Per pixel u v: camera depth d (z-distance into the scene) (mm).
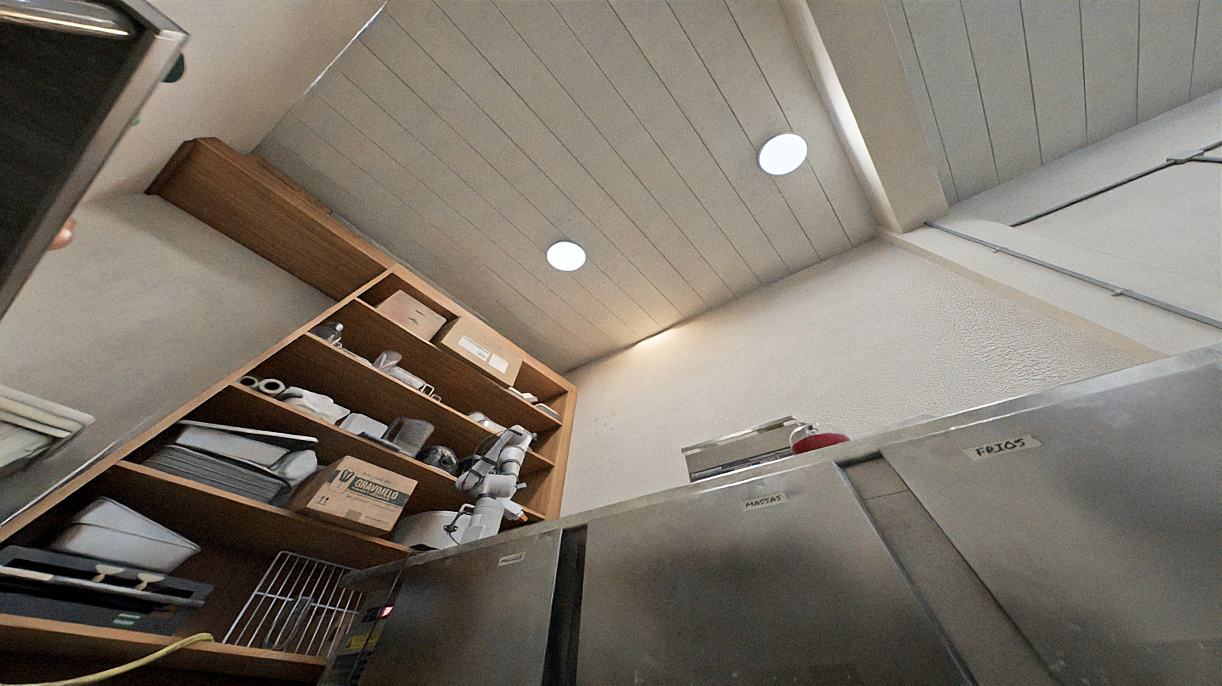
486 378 2343
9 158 558
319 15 1579
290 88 1906
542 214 2467
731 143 2164
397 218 2493
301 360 1741
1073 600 367
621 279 2790
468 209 2446
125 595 929
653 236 2556
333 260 2214
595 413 2717
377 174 2305
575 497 2175
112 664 1096
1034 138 2127
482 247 2628
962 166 2231
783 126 2102
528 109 2062
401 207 2442
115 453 1026
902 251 2299
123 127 527
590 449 2435
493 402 2496
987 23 1799
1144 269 1382
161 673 1147
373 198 2405
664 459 2037
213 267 1969
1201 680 303
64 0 379
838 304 2241
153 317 1656
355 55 1912
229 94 1668
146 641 894
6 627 795
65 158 557
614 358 3190
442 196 2391
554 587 692
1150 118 2054
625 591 612
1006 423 509
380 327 2068
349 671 1044
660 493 778
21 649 975
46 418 1034
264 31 1473
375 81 1985
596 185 2332
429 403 1943
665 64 1921
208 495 1133
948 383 1540
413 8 1788
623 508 799
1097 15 1775
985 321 1661
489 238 2583
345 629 1332
